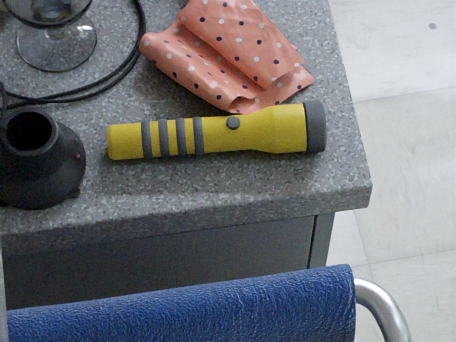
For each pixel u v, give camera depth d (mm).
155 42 1204
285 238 1227
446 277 2127
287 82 1213
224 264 1253
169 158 1178
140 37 1240
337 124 1200
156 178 1167
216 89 1171
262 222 1193
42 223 1142
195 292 1065
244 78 1217
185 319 1056
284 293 1064
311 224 1211
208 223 1178
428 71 2329
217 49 1221
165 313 1054
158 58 1200
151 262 1226
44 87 1213
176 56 1195
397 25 2378
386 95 2301
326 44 1244
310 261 1280
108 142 1152
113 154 1155
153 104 1206
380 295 1072
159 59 1200
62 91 1211
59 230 1146
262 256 1251
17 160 1111
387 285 2118
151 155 1160
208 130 1154
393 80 2317
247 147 1164
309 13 1262
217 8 1233
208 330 1062
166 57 1196
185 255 1224
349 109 1208
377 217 2179
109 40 1241
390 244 2155
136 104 1206
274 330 1072
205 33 1225
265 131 1152
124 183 1164
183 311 1055
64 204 1152
